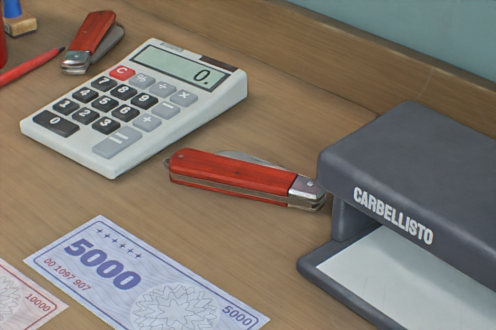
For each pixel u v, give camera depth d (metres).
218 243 0.545
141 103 0.654
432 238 0.432
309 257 0.512
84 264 0.525
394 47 0.654
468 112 0.620
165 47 0.723
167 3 0.825
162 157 0.630
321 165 0.479
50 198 0.584
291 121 0.675
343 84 0.701
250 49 0.766
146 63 0.708
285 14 0.716
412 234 0.442
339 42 0.685
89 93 0.669
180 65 0.699
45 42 0.797
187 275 0.518
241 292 0.506
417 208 0.435
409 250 0.518
